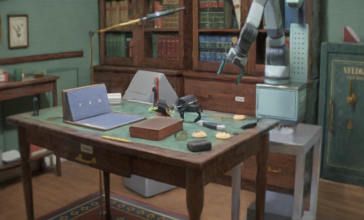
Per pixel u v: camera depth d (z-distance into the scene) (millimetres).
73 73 4212
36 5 3744
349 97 2638
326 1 3248
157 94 2423
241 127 1899
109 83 4141
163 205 3150
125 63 4163
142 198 3279
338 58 2702
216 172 1682
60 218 2889
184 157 1512
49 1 3867
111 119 2081
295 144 2120
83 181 3628
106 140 1737
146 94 3209
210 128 1924
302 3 2319
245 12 3326
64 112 2043
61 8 4001
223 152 1589
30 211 2266
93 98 2162
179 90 3726
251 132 1853
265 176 2100
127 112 2292
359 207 2705
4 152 3578
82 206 3102
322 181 2850
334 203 2812
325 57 2751
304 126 2489
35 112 2306
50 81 3572
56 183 3566
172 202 3204
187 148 1609
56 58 3997
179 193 3378
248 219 2417
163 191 3369
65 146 1956
